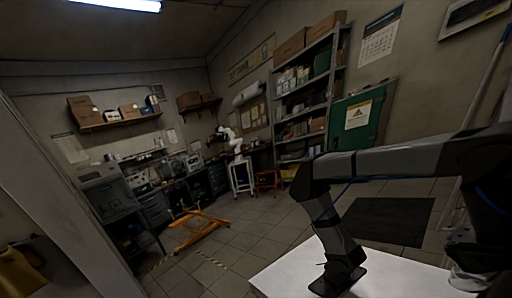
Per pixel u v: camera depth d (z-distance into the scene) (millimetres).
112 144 2916
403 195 1943
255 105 3317
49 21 1828
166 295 1704
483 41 1733
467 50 1790
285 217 2275
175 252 2264
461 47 1801
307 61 2540
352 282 556
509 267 314
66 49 2202
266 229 2165
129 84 2917
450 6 1722
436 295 481
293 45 2312
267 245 1882
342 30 2202
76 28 1983
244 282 1532
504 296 565
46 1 1658
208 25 2713
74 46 2196
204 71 3707
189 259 2122
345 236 491
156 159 3385
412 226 1538
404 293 502
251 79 3174
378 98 1968
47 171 675
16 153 622
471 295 465
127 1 1801
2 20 1704
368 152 359
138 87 3004
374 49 2113
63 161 2588
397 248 1396
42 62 2259
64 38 2052
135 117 2816
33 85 2305
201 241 2421
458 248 332
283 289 612
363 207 1958
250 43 2946
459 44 1801
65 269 802
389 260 598
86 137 2695
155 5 1951
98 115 2536
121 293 948
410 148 312
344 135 2293
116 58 2640
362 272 576
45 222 699
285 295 590
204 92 3799
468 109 1912
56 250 768
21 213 683
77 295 854
